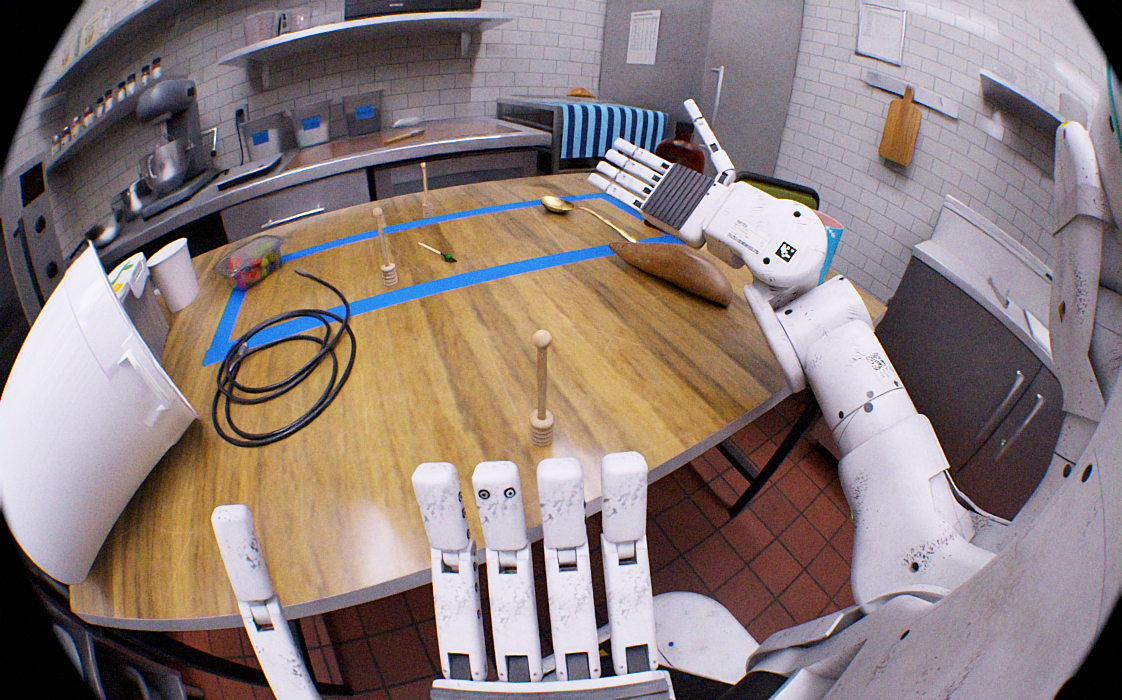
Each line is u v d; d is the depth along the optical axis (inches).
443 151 38.14
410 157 36.53
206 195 27.28
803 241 10.95
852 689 3.08
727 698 7.32
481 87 58.54
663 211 15.77
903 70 35.21
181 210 23.90
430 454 11.06
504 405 12.99
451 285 18.93
